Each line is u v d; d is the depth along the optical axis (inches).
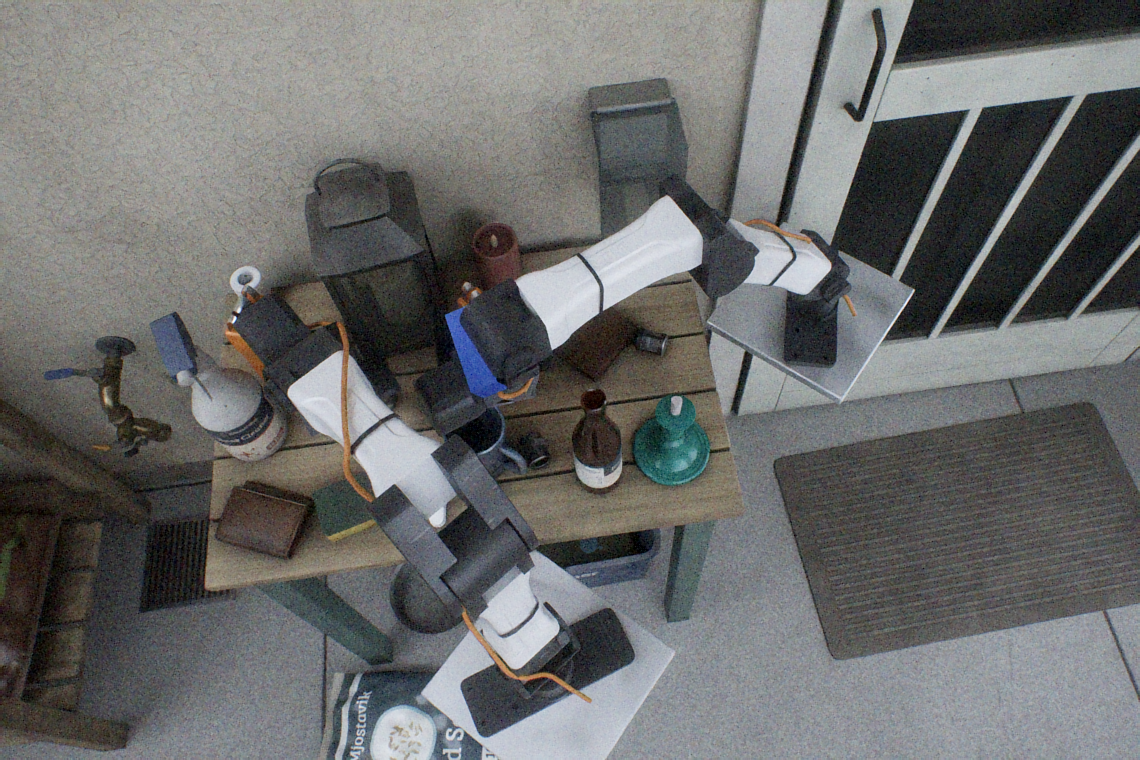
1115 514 73.20
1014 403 78.59
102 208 46.54
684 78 43.87
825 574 72.02
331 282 42.89
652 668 40.86
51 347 57.16
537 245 54.40
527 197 50.28
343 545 45.04
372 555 44.72
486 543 27.60
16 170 43.41
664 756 66.36
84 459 68.08
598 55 41.87
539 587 42.87
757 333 48.97
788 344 48.11
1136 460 75.60
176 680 70.60
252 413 44.03
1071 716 66.39
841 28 40.93
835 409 79.10
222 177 45.70
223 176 45.64
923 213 55.01
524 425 47.74
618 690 40.48
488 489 27.28
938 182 52.41
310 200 43.86
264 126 43.03
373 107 42.87
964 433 77.26
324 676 70.39
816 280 43.59
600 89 43.34
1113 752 65.12
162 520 76.87
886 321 48.96
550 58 41.65
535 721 40.01
